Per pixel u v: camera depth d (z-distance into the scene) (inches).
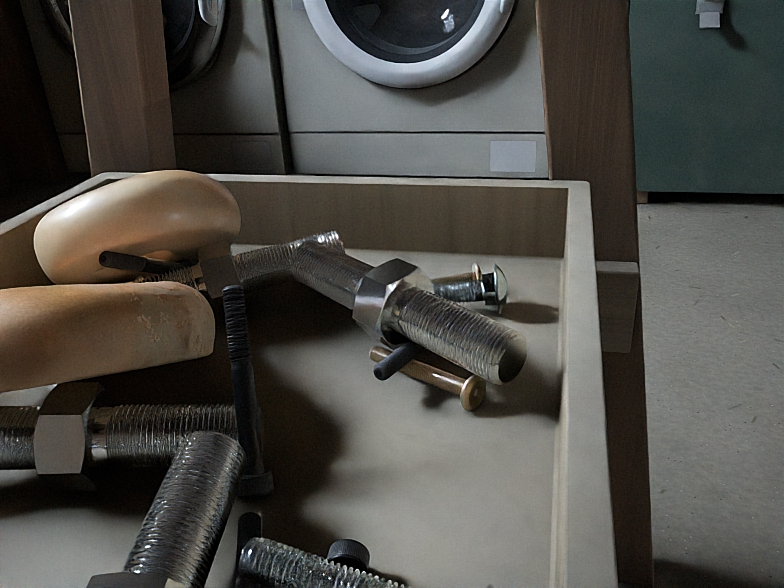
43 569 8.88
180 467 8.47
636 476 20.57
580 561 6.27
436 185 16.34
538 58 54.74
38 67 64.31
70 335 9.29
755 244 46.15
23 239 15.54
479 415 11.26
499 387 11.93
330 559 8.22
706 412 30.48
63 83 64.49
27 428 9.73
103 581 6.86
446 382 11.55
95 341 9.47
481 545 8.84
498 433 10.83
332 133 61.70
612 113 15.95
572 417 8.14
